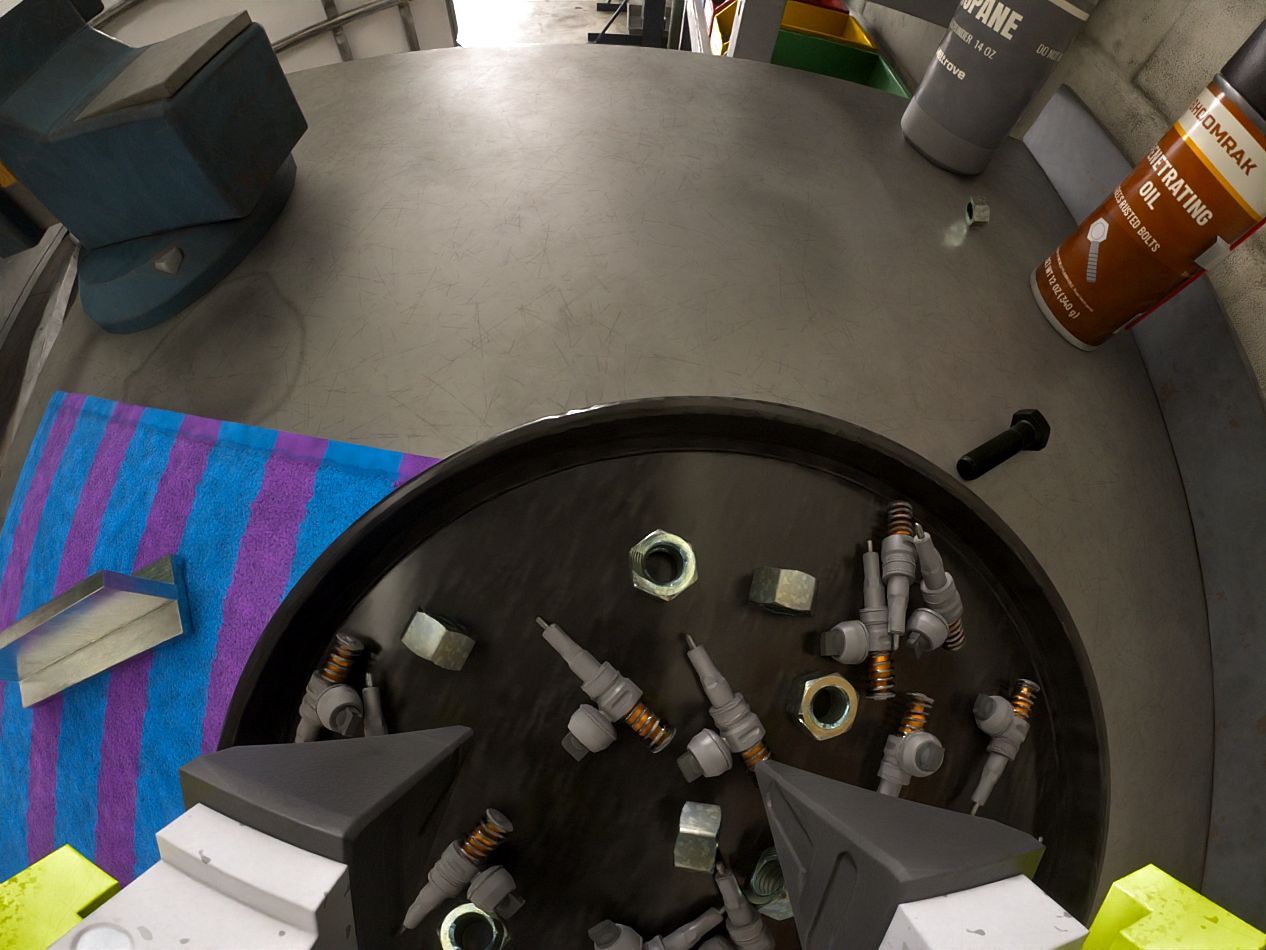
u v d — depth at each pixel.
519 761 0.118
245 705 0.101
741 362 0.192
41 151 0.102
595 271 0.205
